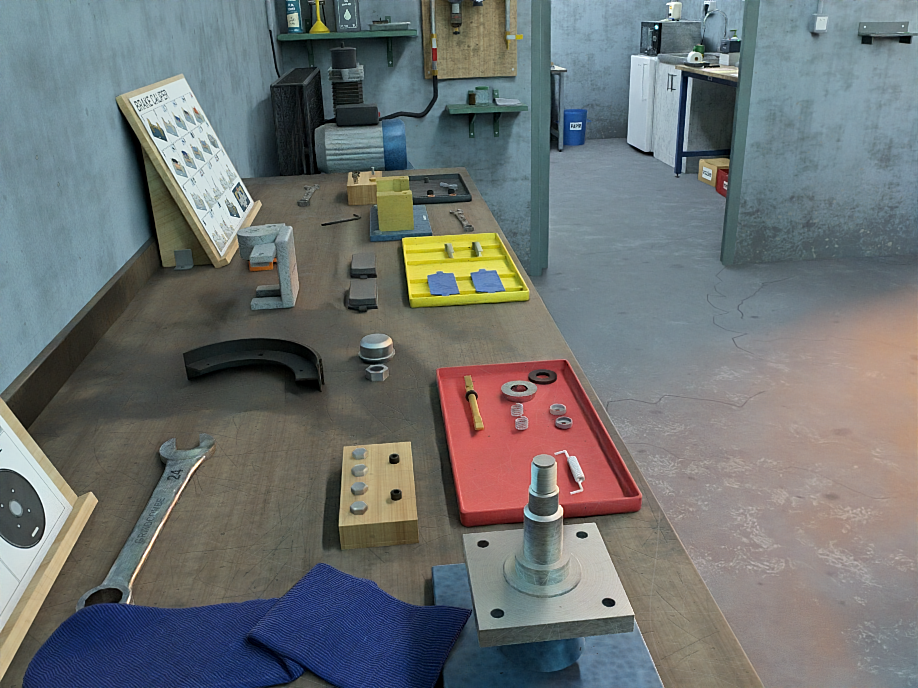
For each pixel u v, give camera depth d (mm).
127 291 1237
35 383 897
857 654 1714
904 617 1811
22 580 608
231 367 1011
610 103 8099
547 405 886
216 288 1302
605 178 6393
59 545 651
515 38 3611
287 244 1170
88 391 958
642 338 3361
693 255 4422
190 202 1382
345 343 1073
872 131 4051
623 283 4018
